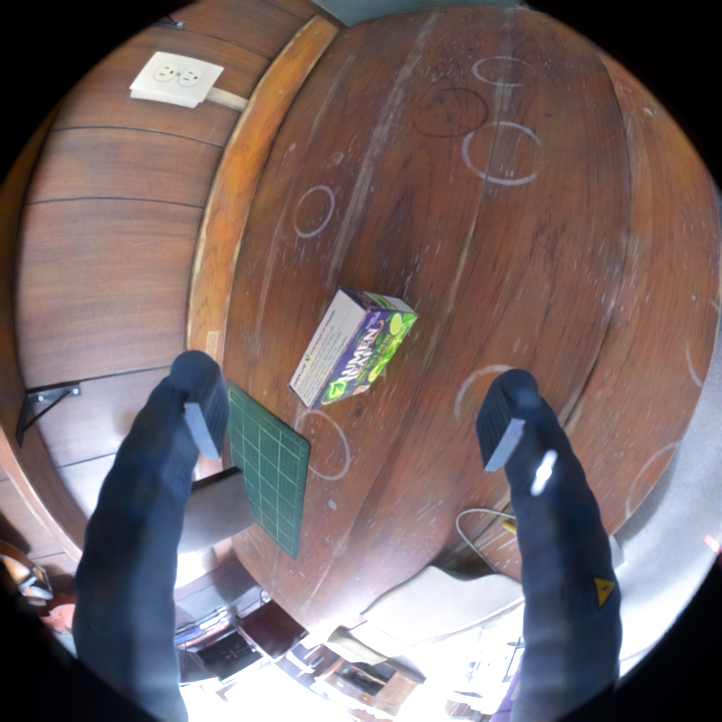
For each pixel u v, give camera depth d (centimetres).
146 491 5.7
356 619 31.4
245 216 31.1
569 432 13.1
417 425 20.4
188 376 10.6
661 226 5.8
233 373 38.2
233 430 41.2
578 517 5.5
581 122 6.7
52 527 9.6
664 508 38.5
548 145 9.7
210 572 63.1
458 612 19.2
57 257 12.1
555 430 9.5
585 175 8.8
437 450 19.5
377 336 16.1
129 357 27.3
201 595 63.0
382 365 20.6
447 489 19.3
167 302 29.5
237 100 18.3
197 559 55.2
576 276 11.6
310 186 23.6
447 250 16.8
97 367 23.0
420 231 17.7
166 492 6.8
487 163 13.2
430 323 18.6
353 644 34.1
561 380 13.3
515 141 11.2
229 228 30.2
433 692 126.7
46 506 9.8
